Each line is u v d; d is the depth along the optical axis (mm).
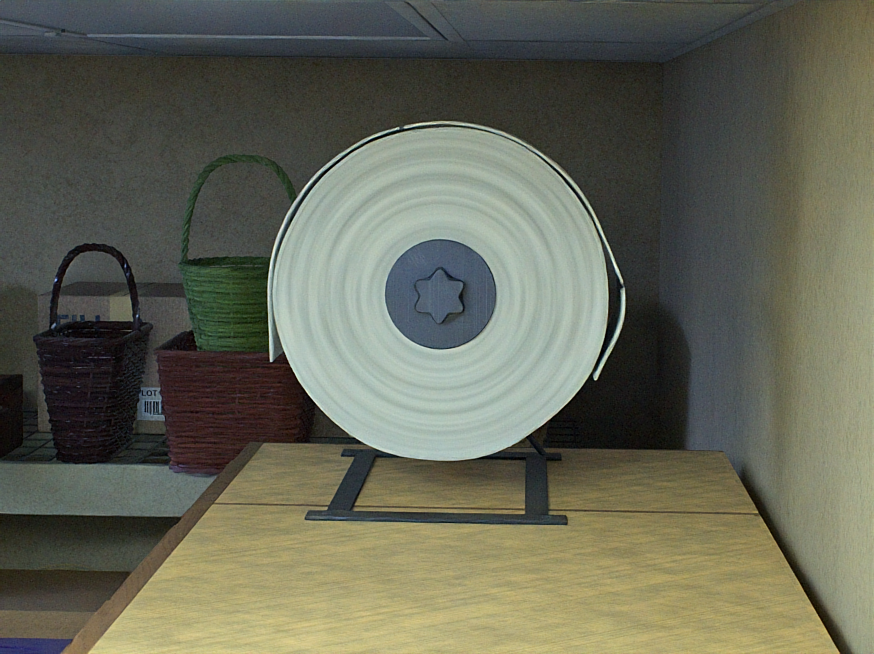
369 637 1792
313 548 2159
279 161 4722
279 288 2351
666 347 4426
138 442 4303
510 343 2345
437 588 1982
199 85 4716
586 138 4694
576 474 2632
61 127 4734
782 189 2417
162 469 3972
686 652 1755
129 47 4168
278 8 2693
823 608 2029
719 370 3182
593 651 1754
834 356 1983
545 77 4687
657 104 4682
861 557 1804
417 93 4700
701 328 3529
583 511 2382
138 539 4798
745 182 2839
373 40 3620
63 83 4726
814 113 2152
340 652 1740
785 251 2379
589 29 3137
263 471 2624
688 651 1758
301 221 2345
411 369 2352
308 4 2591
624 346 4725
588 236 2334
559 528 2282
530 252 2337
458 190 2335
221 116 4719
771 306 2509
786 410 2346
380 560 2105
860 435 1820
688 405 3790
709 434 3340
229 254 4741
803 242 2223
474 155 2333
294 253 2348
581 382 2346
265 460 2708
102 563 4805
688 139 3895
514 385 2349
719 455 2796
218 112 4719
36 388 4780
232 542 2184
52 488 3982
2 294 4767
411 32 3396
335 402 2359
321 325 2352
